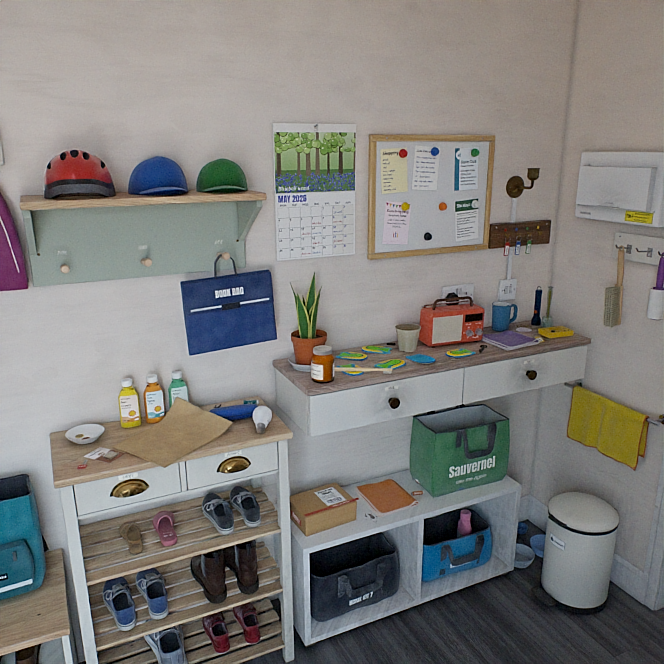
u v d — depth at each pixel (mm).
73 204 1520
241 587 1999
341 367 1993
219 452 1776
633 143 2166
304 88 1936
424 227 2245
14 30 1575
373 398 1989
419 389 2062
